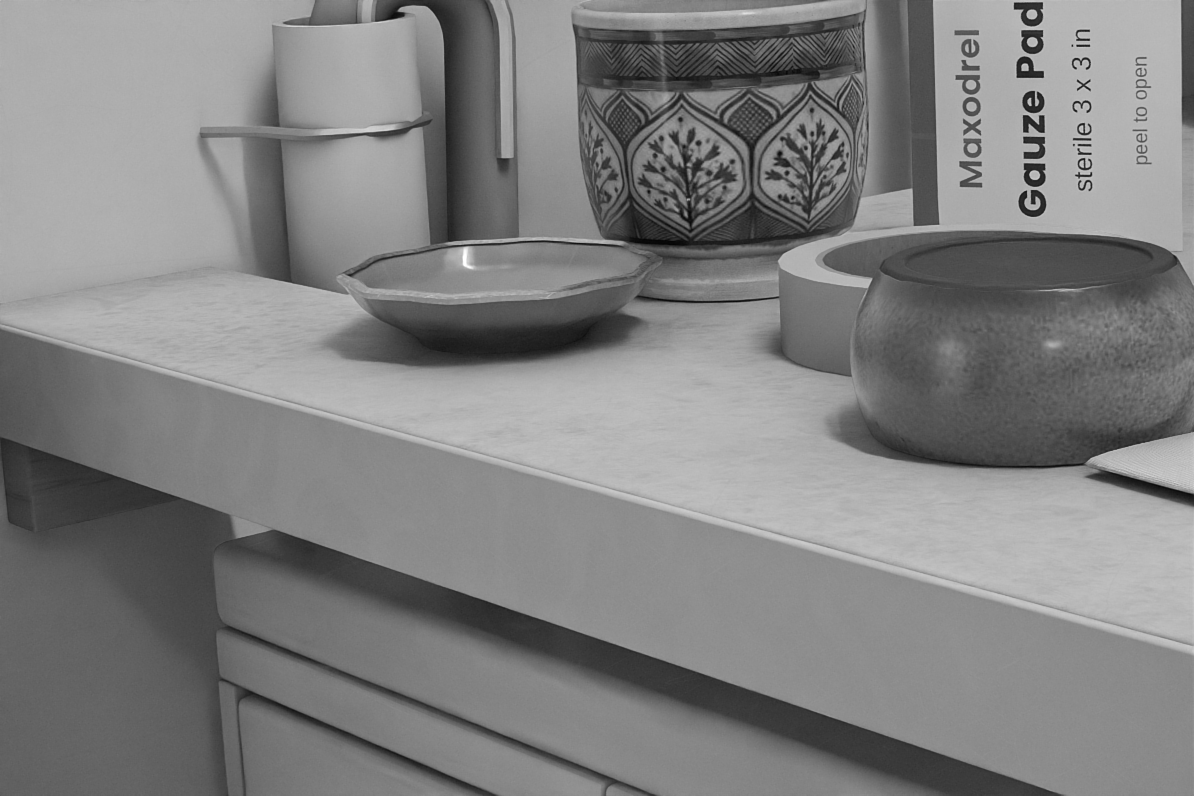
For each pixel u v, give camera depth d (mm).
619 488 633
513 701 749
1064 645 526
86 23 905
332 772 827
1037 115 887
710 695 702
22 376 853
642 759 708
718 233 823
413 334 784
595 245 829
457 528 680
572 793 735
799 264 757
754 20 806
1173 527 577
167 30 924
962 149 900
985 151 897
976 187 901
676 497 621
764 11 807
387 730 802
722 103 811
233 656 865
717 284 833
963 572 554
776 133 815
